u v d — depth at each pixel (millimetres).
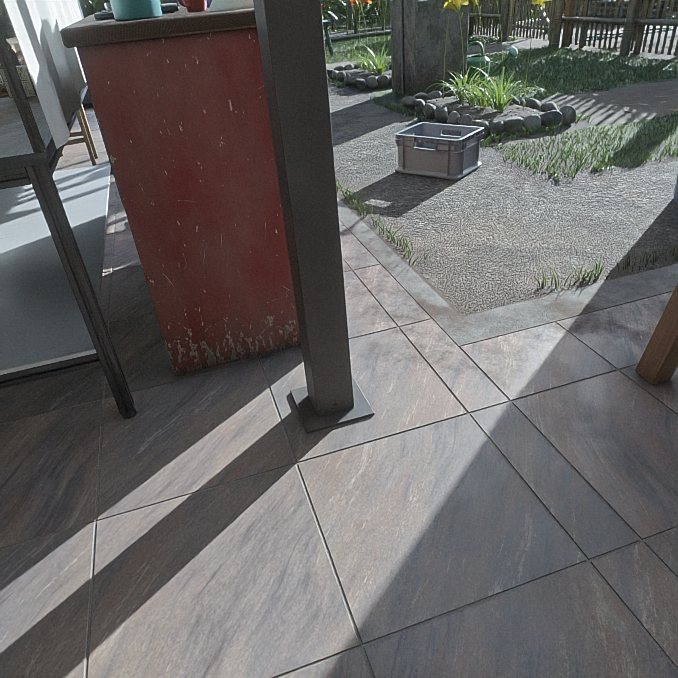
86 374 1671
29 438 1444
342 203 2758
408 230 2407
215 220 1431
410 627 952
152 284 1465
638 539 1059
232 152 1359
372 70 5823
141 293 2097
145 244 1406
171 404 1517
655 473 1188
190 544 1128
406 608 980
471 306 1830
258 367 1632
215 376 1611
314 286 1217
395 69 5046
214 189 1391
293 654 928
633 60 5679
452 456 1275
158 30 1169
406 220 2505
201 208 1404
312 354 1308
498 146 3406
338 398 1401
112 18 1438
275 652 933
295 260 1196
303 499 1203
